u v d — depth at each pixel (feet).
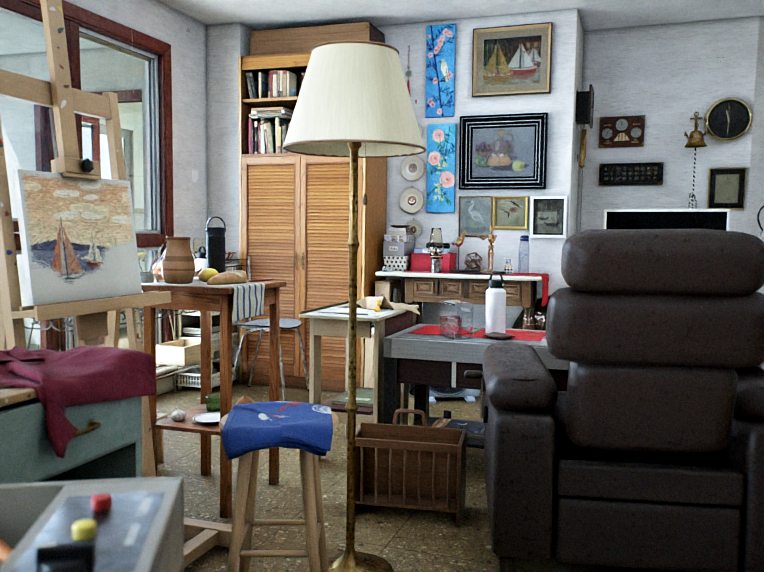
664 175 16.472
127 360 5.293
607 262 6.446
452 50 15.970
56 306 6.597
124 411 5.243
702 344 6.554
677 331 6.537
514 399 7.185
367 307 11.418
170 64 15.449
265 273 16.350
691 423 6.808
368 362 15.582
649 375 6.737
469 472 10.742
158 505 2.791
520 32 15.488
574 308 6.617
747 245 6.334
